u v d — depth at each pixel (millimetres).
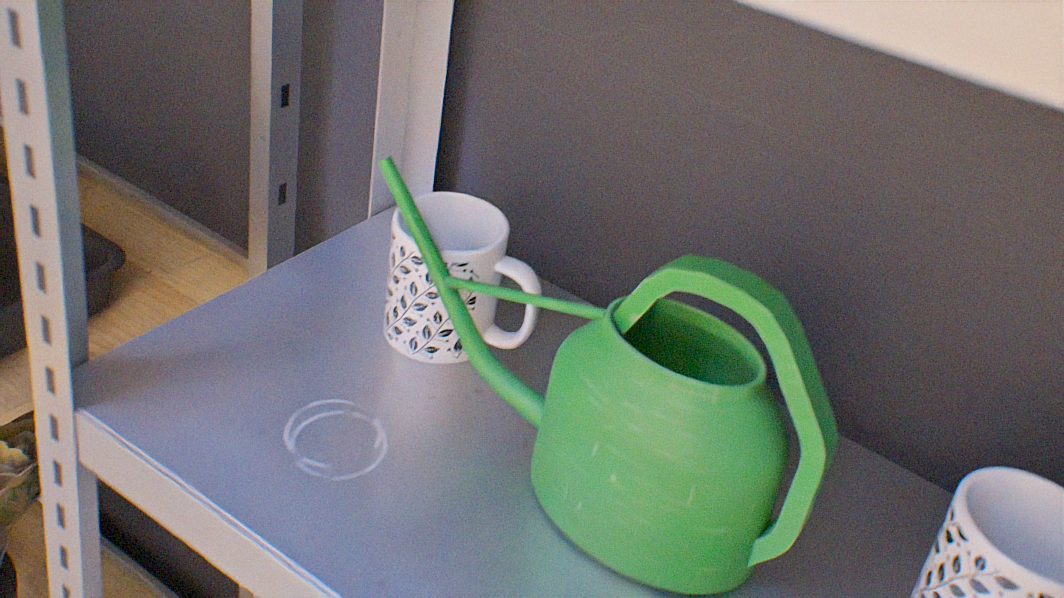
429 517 627
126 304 985
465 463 669
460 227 779
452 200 768
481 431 696
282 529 603
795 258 758
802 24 696
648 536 590
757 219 765
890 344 740
